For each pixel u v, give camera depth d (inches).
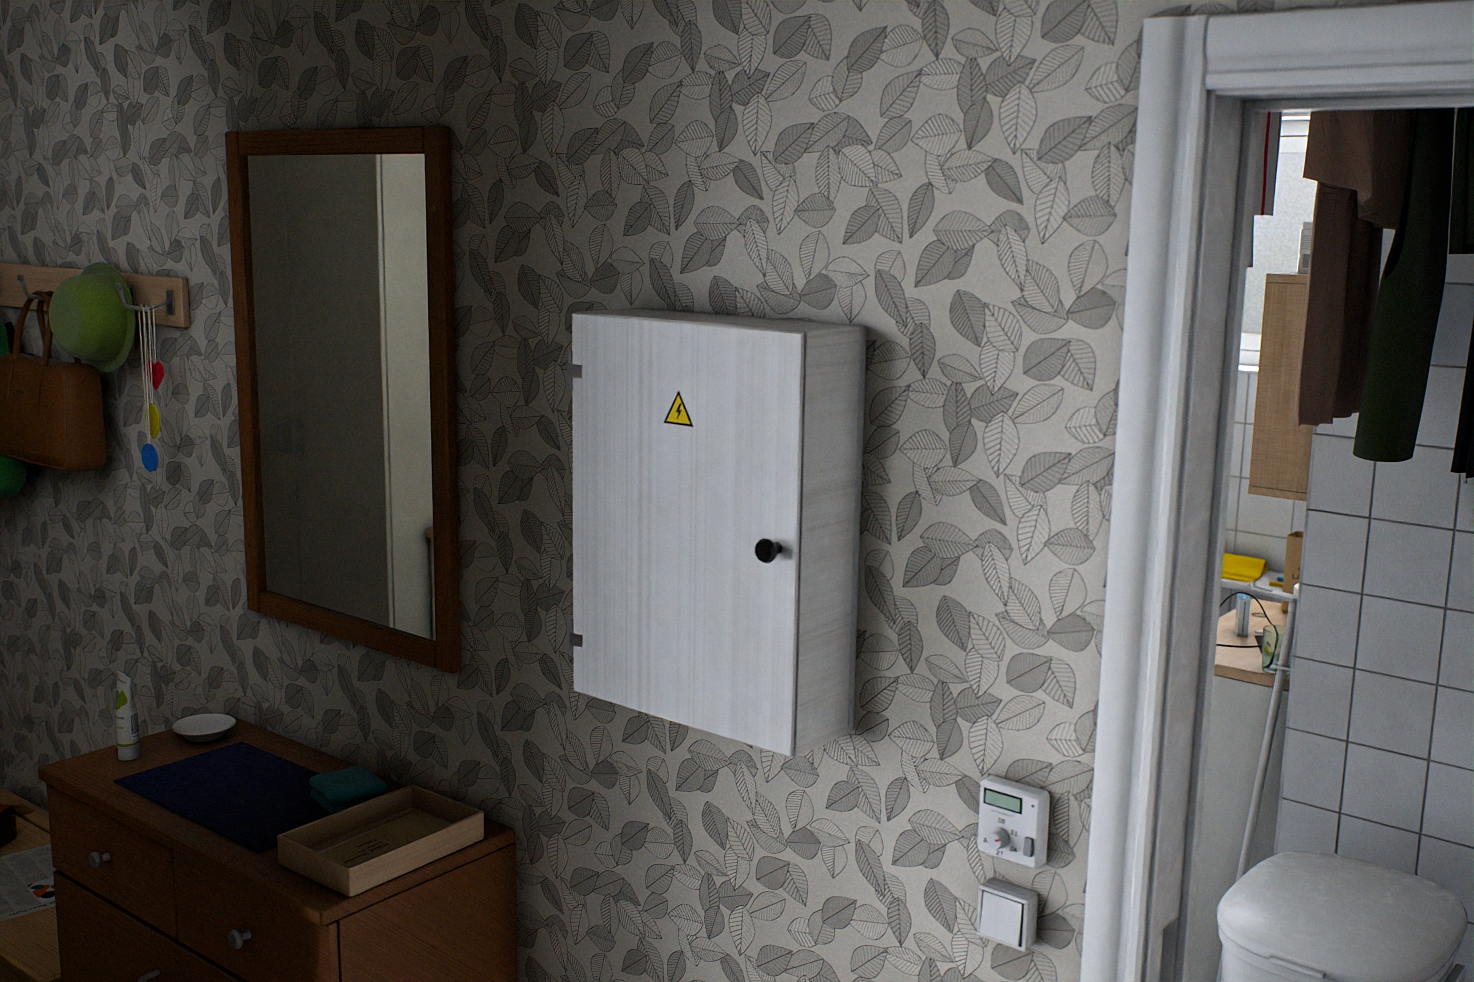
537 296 82.98
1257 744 124.25
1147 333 60.01
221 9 98.10
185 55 101.47
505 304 84.72
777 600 68.46
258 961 85.34
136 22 104.72
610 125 77.76
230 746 102.71
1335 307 97.44
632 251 78.00
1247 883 106.75
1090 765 65.12
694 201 74.88
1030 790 66.53
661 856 82.90
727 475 69.33
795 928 77.34
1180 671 62.92
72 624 123.24
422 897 85.28
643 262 77.62
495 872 89.67
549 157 80.89
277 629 104.06
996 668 67.47
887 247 68.04
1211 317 60.38
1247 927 100.22
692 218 75.11
